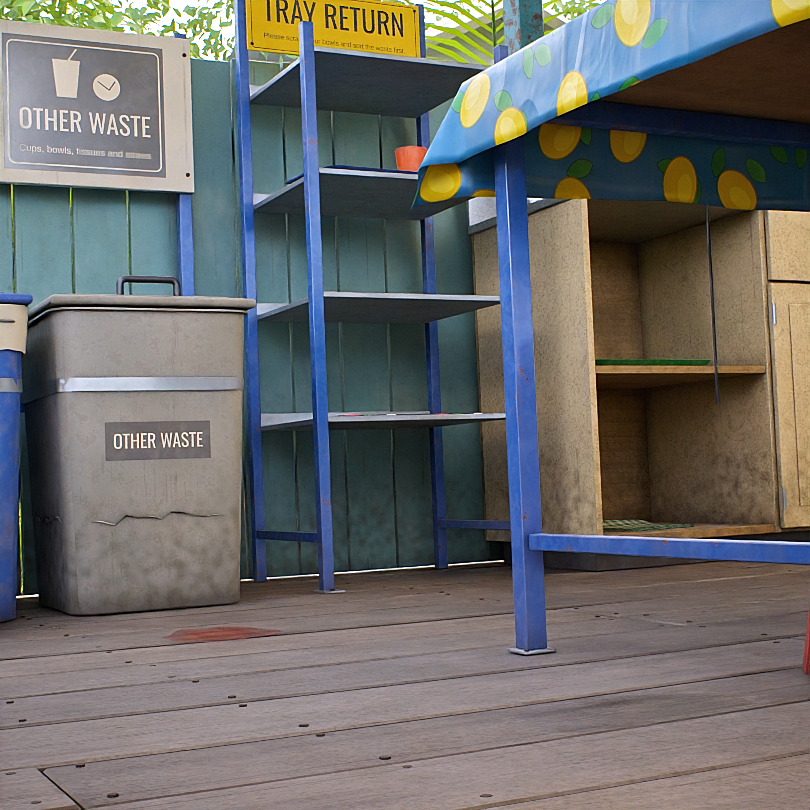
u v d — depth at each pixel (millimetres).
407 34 3367
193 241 3168
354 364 3333
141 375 2494
